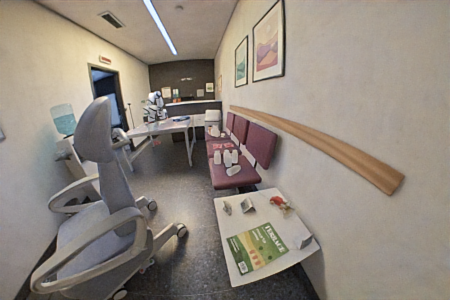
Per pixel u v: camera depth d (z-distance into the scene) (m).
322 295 0.319
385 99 0.158
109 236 0.424
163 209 1.169
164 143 3.052
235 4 0.899
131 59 1.984
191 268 0.662
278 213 0.665
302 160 0.630
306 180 0.604
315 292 0.368
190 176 1.741
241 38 1.093
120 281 0.358
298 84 0.543
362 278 0.174
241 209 0.715
